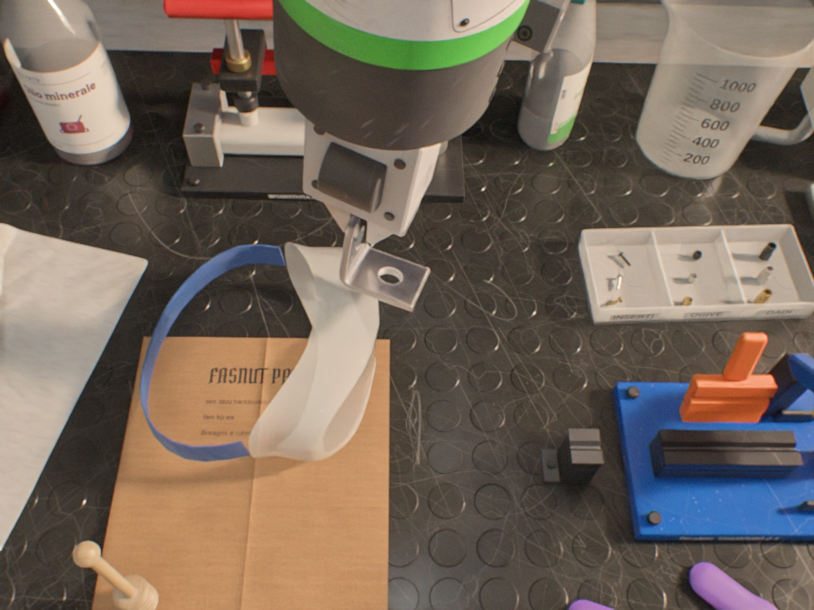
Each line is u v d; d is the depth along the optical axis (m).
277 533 0.501
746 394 0.493
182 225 0.629
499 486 0.527
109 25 0.723
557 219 0.646
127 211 0.634
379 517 0.509
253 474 0.521
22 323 0.577
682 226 0.647
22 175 0.649
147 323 0.582
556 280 0.615
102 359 0.565
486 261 0.622
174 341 0.570
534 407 0.558
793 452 0.506
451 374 0.569
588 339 0.589
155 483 0.515
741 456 0.504
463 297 0.604
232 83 0.592
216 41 0.739
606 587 0.496
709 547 0.511
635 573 0.501
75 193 0.642
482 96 0.328
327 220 0.637
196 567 0.489
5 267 0.601
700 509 0.512
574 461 0.498
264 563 0.491
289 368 0.562
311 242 0.625
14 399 0.545
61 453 0.528
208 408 0.544
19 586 0.483
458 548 0.505
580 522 0.517
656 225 0.647
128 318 0.583
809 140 0.703
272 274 0.608
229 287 0.601
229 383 0.554
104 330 0.576
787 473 0.515
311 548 0.497
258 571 0.489
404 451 0.538
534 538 0.510
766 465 0.502
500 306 0.601
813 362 0.496
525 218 0.645
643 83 0.733
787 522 0.509
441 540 0.507
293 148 0.643
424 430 0.546
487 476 0.531
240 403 0.546
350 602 0.481
